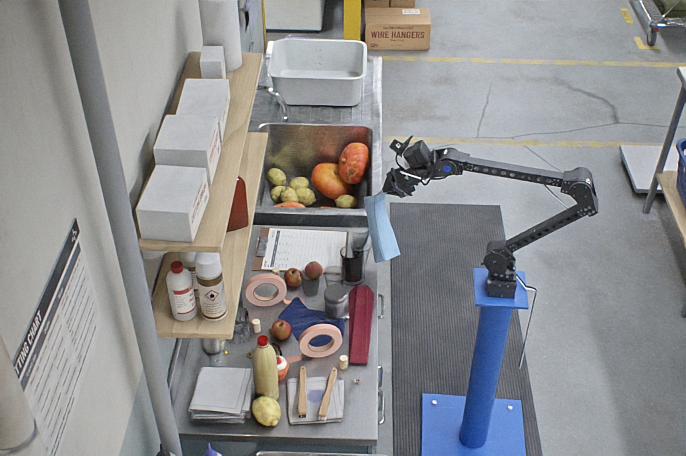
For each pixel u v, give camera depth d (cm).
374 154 342.4
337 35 605.3
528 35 608.6
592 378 369.5
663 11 598.0
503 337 296.6
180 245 192.4
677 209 415.3
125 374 199.8
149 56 214.0
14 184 133.0
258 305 276.1
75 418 165.0
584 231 444.5
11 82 130.9
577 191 248.7
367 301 278.4
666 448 342.4
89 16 141.6
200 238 194.2
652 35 590.0
